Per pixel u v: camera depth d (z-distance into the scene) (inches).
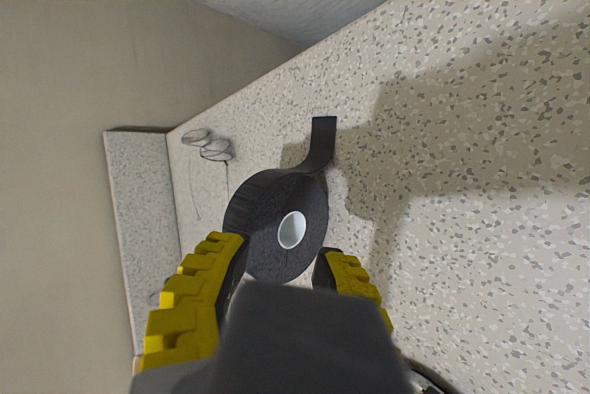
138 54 17.73
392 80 6.43
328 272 4.41
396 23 6.20
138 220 16.71
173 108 19.25
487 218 5.36
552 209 4.65
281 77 9.21
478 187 5.41
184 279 3.38
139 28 17.83
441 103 5.72
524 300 5.08
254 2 11.88
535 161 4.74
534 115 4.68
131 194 16.49
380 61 6.59
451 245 5.90
